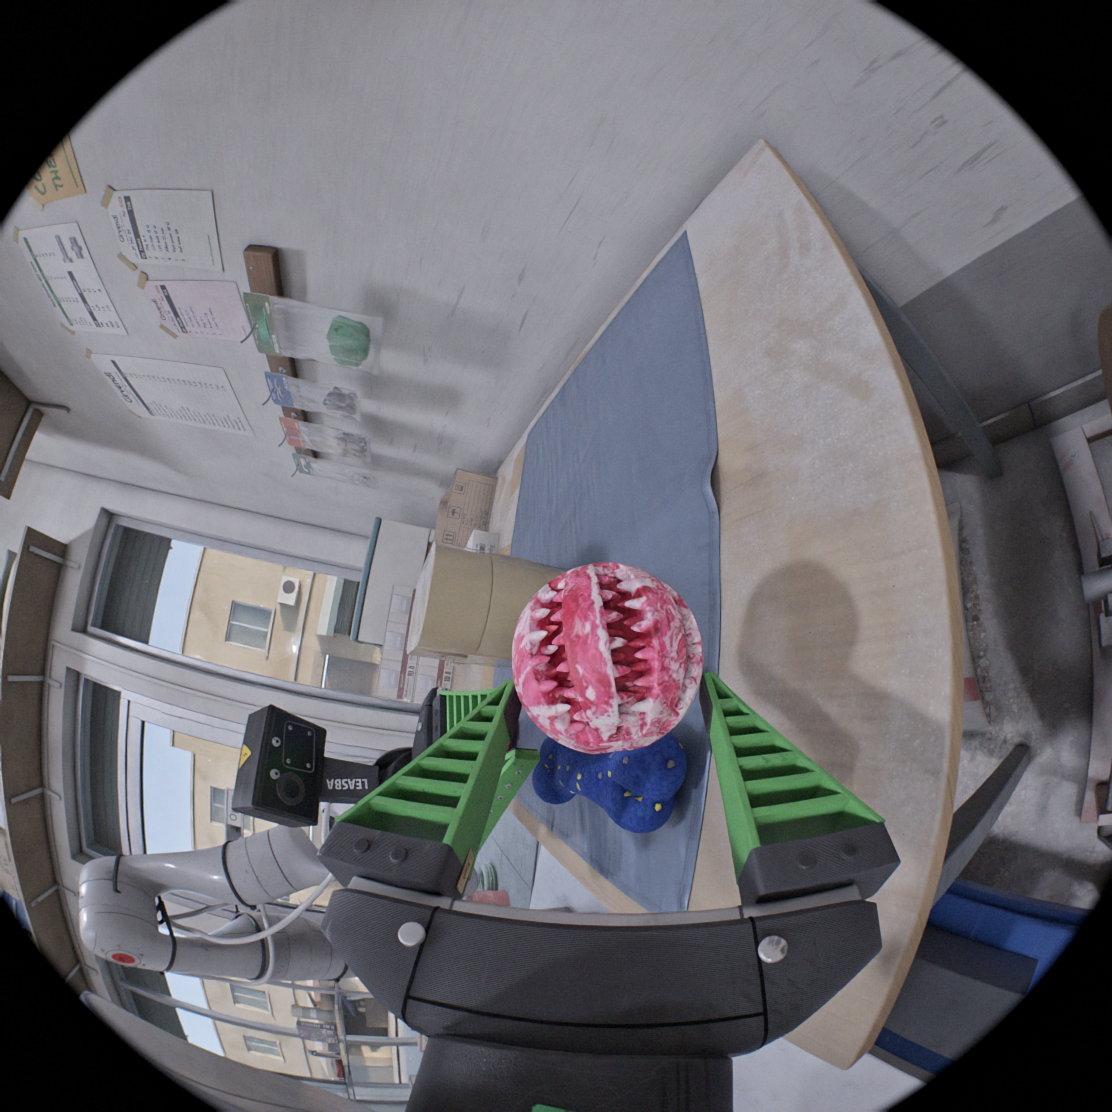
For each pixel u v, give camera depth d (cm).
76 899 63.3
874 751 12.2
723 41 14.6
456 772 11.4
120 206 22.6
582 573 13.9
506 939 5.9
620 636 12.9
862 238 29.9
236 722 129.1
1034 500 43.6
